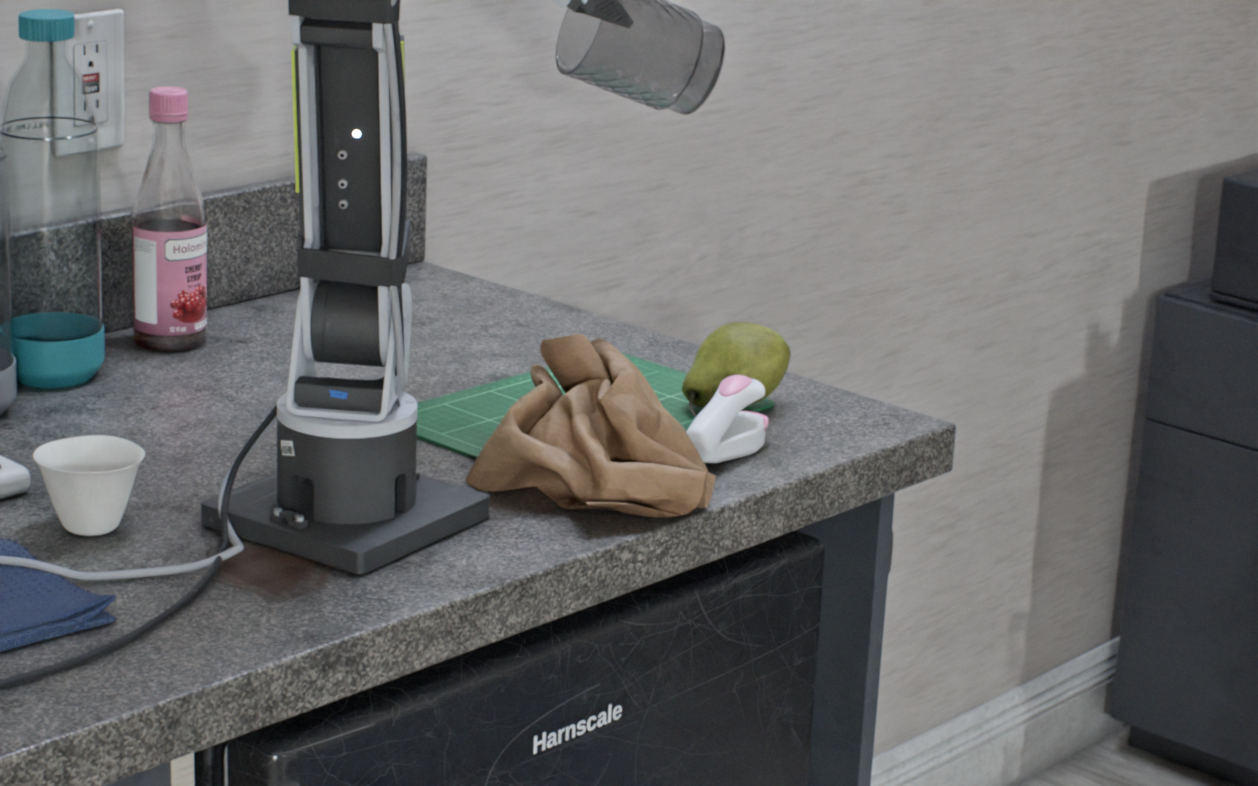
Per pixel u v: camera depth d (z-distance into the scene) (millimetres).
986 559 3327
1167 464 3426
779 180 2824
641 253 2684
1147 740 3608
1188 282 3546
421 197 2410
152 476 1858
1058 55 3172
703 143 2715
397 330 1724
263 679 1560
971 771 3401
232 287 2267
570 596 1753
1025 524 3378
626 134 2623
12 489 1799
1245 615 3389
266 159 2281
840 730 2150
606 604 1854
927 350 3113
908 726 3286
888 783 3263
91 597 1612
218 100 2225
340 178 1742
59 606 1601
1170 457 3421
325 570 1707
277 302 2285
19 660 1548
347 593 1672
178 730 1518
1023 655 3456
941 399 3161
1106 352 3426
